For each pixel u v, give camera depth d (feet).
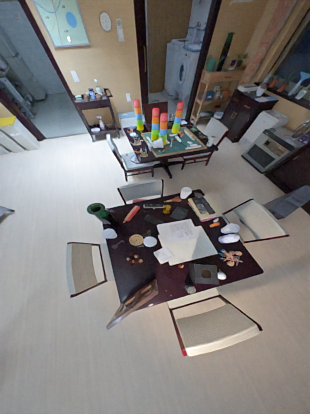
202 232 3.170
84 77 6.138
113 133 8.771
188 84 9.129
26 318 3.858
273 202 4.673
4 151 7.700
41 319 3.838
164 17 8.257
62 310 3.935
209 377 3.192
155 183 3.784
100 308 3.938
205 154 6.061
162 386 3.137
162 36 8.964
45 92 12.303
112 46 5.448
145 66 6.234
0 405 3.048
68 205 5.879
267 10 5.327
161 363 3.330
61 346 3.534
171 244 3.039
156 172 6.808
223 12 5.248
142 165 5.680
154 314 3.835
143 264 2.833
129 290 2.594
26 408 3.017
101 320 3.794
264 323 3.676
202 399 3.024
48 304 4.019
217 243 3.027
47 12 4.428
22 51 9.867
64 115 10.230
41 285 4.286
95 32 5.034
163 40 9.143
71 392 3.123
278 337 3.524
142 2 4.715
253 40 6.074
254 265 2.772
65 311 3.921
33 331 3.705
